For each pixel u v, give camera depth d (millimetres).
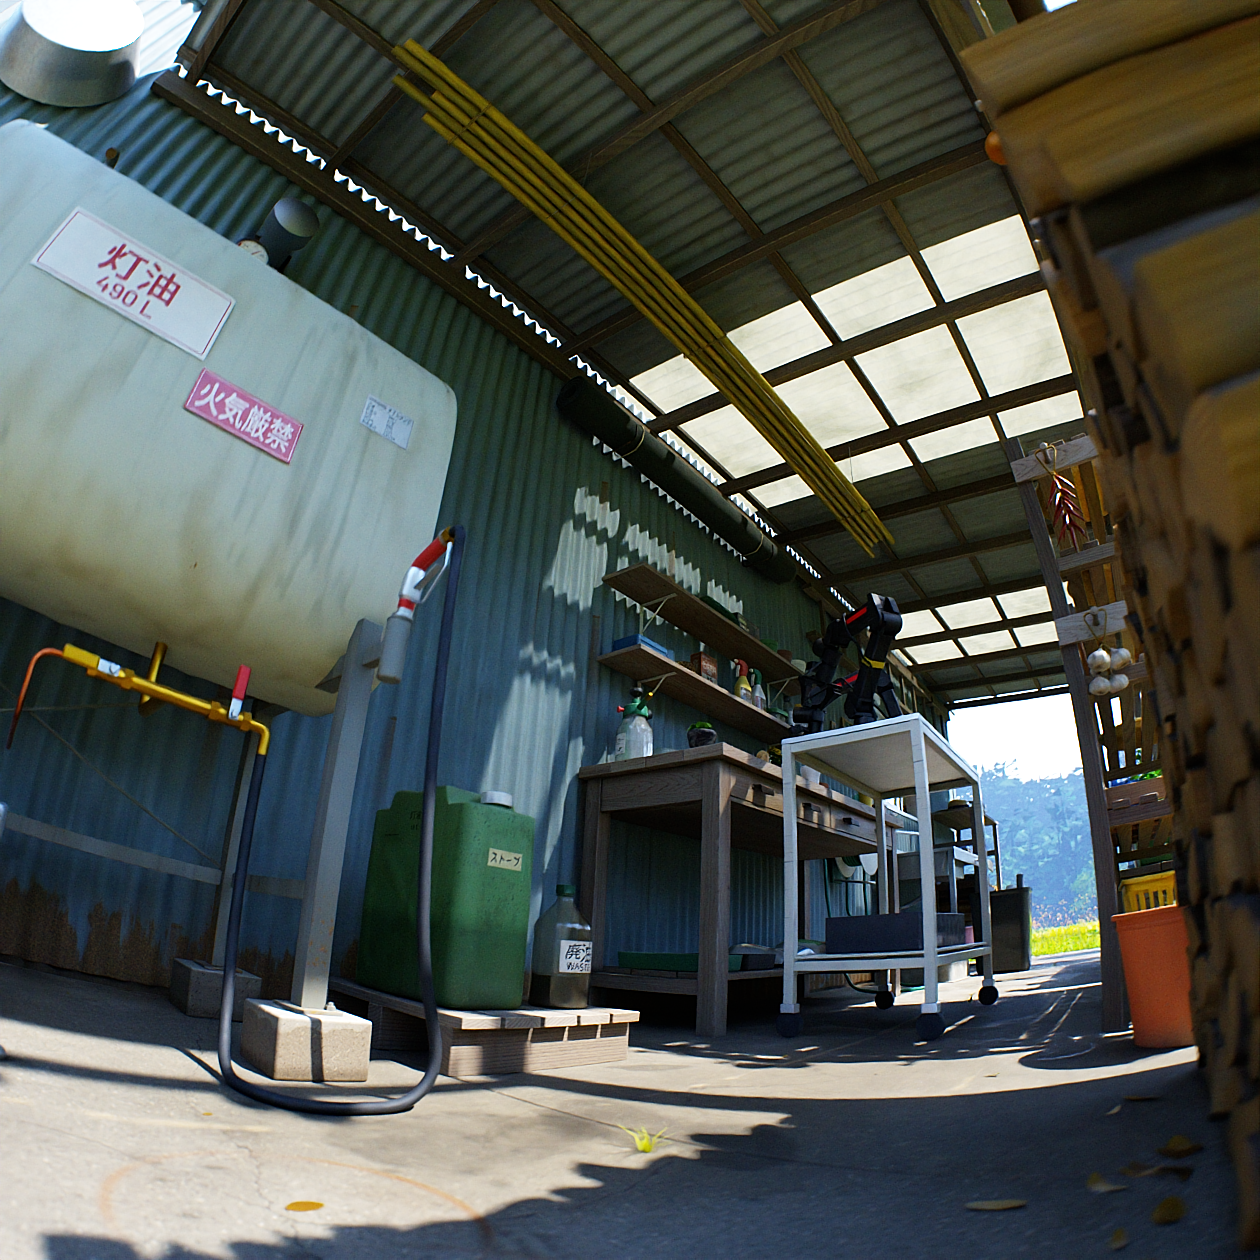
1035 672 5237
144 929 1150
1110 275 266
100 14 1182
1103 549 1433
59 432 773
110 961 1072
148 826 1216
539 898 1967
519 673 2175
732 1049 1386
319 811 989
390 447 1227
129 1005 944
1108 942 1123
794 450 2783
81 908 1065
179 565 921
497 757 2010
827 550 4102
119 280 855
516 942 1195
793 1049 1360
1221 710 318
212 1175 393
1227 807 367
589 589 2531
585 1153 622
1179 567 374
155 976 1127
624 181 2035
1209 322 201
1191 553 316
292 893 1002
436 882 1194
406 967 1162
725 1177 546
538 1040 1099
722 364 2377
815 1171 546
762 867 2987
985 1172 467
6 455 721
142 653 1085
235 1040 915
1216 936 419
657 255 2315
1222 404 190
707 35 1515
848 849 2786
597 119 1832
